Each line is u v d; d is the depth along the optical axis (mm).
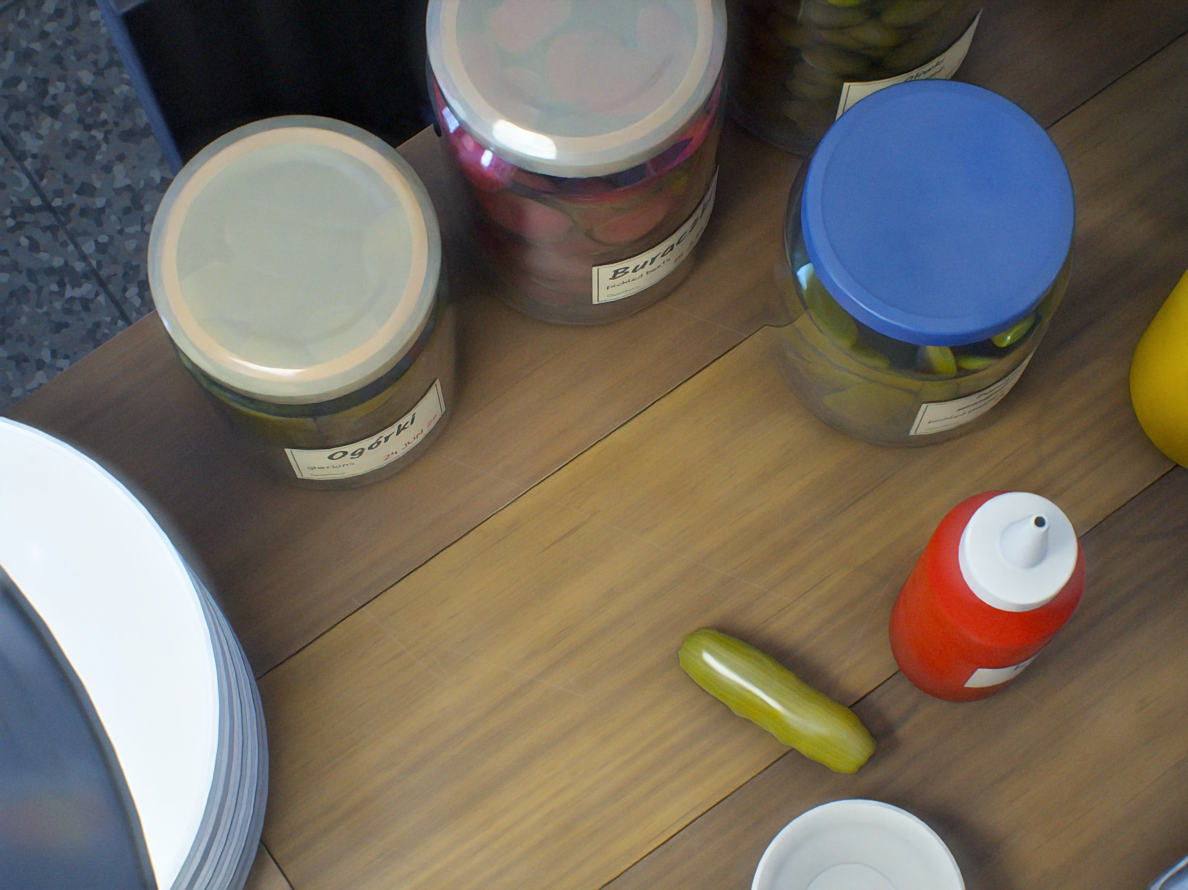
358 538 1017
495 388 1034
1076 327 1040
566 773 990
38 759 497
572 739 994
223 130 1292
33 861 479
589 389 1033
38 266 2093
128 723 837
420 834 984
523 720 996
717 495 1021
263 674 1002
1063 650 1002
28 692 509
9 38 2150
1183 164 1060
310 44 1271
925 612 906
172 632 842
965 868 979
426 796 988
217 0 1167
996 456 1025
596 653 1003
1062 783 988
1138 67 1072
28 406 1033
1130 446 1026
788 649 1003
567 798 987
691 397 1032
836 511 1019
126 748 835
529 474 1024
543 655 1003
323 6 1243
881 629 1005
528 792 988
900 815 948
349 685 1000
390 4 1291
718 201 1056
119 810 514
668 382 1034
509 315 1042
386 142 1445
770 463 1024
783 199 1056
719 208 1055
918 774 989
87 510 854
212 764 828
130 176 2114
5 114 2131
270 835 984
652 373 1035
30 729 501
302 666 1002
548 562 1013
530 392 1033
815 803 986
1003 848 981
